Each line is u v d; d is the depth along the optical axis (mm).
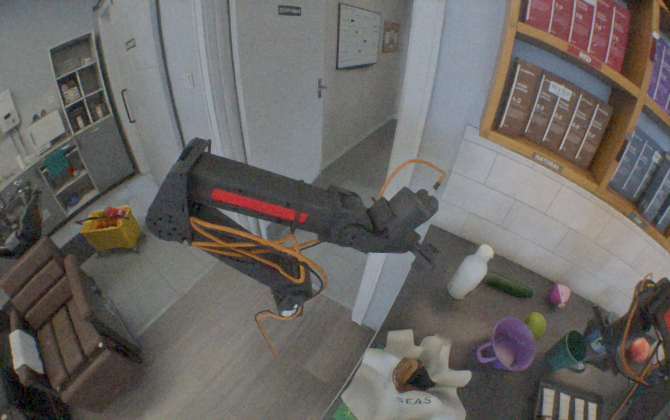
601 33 152
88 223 1533
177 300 1452
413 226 349
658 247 228
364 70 2533
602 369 197
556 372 343
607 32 140
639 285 180
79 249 1673
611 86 211
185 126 1293
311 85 1548
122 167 2395
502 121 366
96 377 678
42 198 1534
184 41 874
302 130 1674
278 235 1906
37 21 762
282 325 1388
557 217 461
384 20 2394
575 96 266
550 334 424
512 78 313
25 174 1266
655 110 113
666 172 135
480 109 471
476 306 518
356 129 3003
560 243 482
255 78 1084
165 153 1566
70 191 2085
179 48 921
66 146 1611
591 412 213
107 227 1609
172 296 1471
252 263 352
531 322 420
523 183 488
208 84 940
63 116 1668
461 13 361
